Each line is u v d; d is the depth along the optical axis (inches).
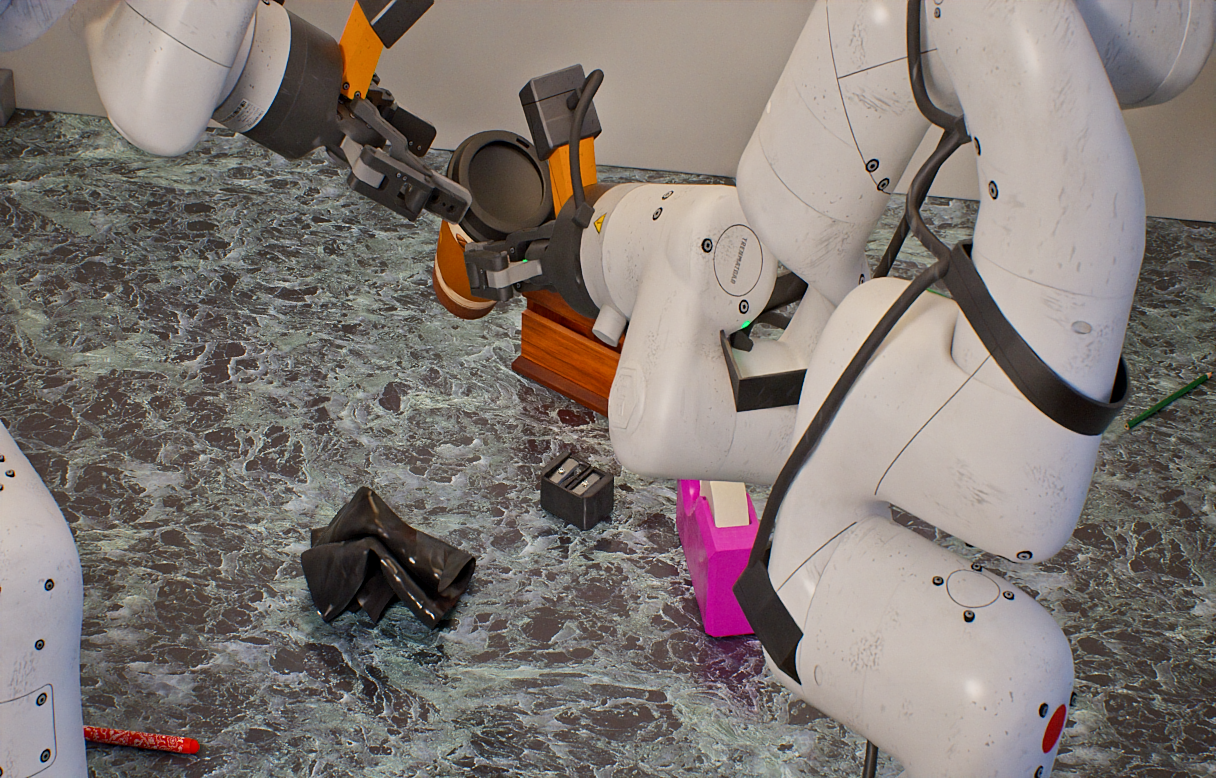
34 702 52.98
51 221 87.82
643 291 58.26
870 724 50.40
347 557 69.10
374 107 64.37
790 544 50.91
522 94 63.61
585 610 70.67
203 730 66.27
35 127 93.44
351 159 63.04
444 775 65.01
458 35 90.56
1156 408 79.27
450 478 75.74
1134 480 76.31
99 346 81.35
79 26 59.84
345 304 83.73
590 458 76.72
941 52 47.88
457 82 91.37
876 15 50.95
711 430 57.45
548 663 68.75
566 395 79.40
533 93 63.07
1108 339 47.44
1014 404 47.47
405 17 63.11
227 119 62.22
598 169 91.65
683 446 57.27
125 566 71.94
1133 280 47.50
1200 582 72.26
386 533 69.53
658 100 90.44
